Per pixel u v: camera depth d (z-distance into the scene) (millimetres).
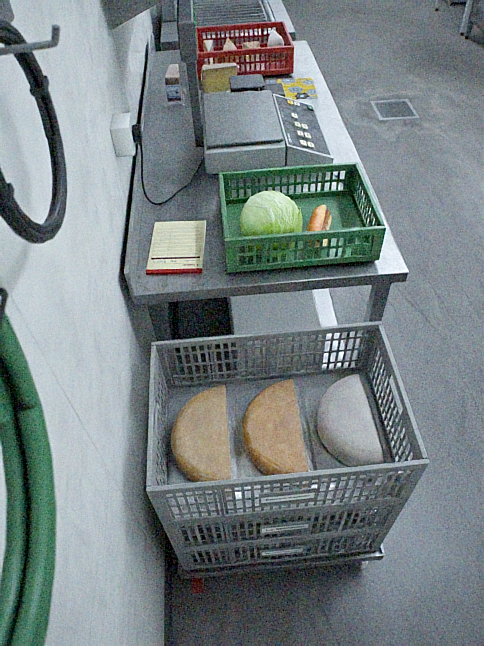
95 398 952
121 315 1250
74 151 946
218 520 1203
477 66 4075
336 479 1087
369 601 1578
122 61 1557
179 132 1807
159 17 2752
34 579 417
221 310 2150
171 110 1920
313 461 1284
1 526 533
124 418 1181
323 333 1314
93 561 840
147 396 1517
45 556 433
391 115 3595
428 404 2036
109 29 1380
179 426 1290
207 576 1527
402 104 3691
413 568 1635
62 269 823
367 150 3281
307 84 2015
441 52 4278
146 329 1607
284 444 1246
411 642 1495
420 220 2794
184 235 1416
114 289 1196
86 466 856
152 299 1300
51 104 631
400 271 1299
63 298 816
